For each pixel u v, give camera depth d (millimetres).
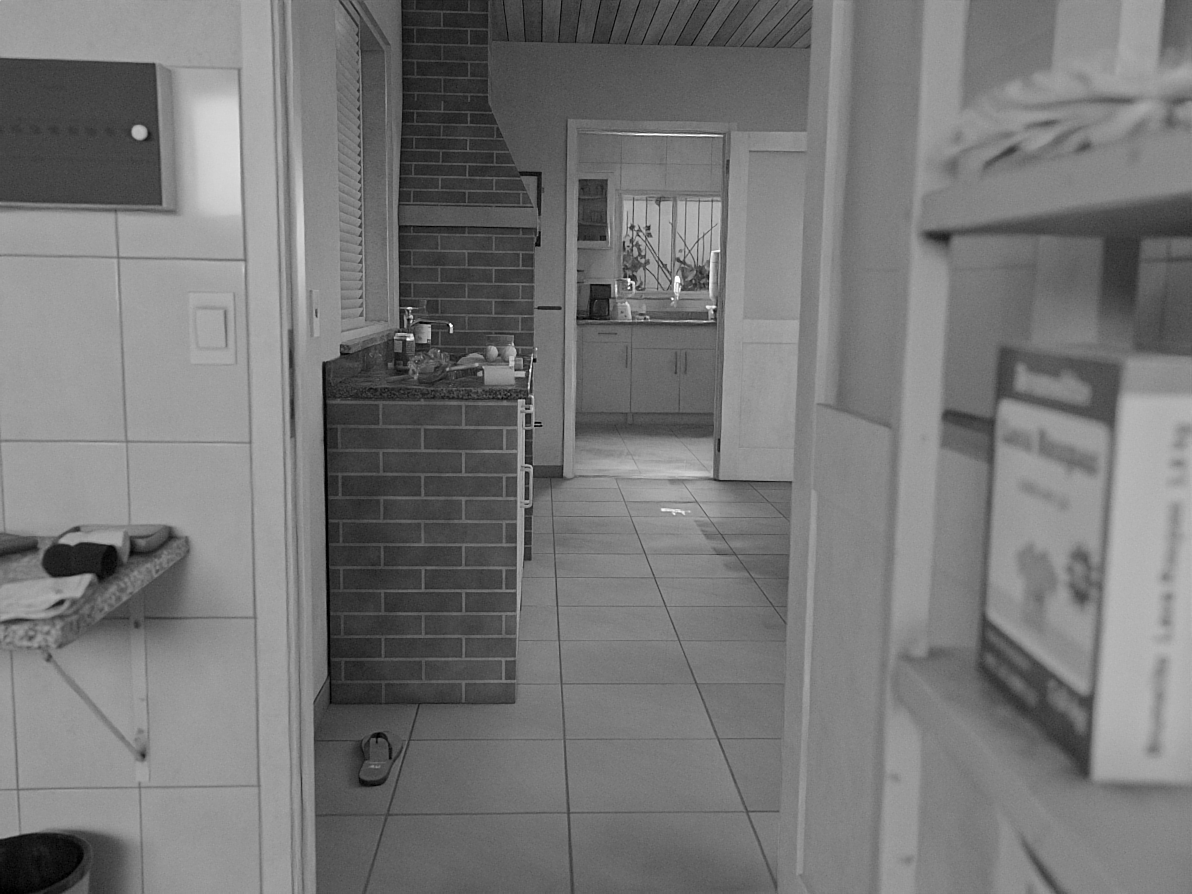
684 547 5061
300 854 1985
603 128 6576
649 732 2949
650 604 4139
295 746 1932
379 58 4292
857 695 1581
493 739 2892
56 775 1917
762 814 2502
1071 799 634
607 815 2485
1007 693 785
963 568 1213
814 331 1752
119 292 1814
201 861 1950
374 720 3006
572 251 6661
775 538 5274
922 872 1353
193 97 1776
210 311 1807
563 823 2445
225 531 1873
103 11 1755
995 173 733
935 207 796
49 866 1819
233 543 1876
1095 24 959
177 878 1952
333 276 3144
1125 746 655
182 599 1885
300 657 1950
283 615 1887
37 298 1807
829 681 1708
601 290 9541
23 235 1793
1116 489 634
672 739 2906
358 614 3082
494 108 6539
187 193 1795
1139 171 528
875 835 912
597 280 9921
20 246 1795
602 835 2394
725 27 6072
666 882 2211
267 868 1947
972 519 1191
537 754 2800
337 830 2402
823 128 1710
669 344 9455
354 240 3703
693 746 2863
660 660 3518
